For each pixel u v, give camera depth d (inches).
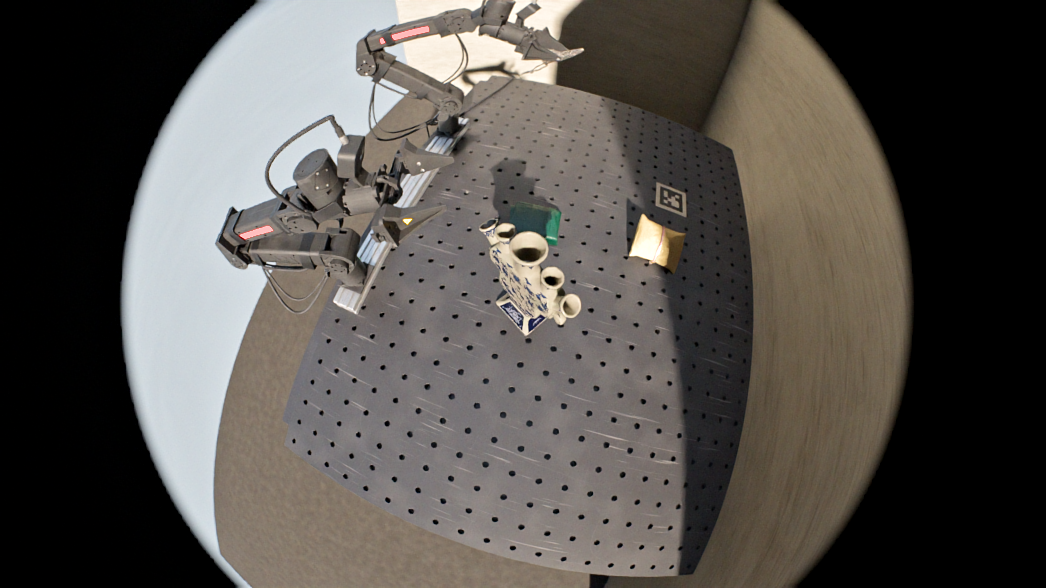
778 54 24.12
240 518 39.35
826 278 20.93
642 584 31.25
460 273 26.90
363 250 26.41
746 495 23.27
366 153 81.04
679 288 26.74
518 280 19.69
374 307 25.62
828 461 13.11
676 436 21.84
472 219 29.01
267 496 44.38
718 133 58.46
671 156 33.66
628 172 31.97
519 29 19.71
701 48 48.65
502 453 21.55
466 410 22.71
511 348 24.56
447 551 44.75
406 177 29.66
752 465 25.05
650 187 31.27
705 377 23.63
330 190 14.46
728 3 30.00
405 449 21.38
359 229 70.24
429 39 70.73
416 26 18.61
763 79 32.84
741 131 45.64
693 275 27.29
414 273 26.86
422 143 81.74
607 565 17.74
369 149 81.71
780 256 31.46
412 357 24.12
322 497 46.79
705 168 33.36
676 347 24.66
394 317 25.33
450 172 31.38
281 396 54.34
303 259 19.99
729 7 31.10
